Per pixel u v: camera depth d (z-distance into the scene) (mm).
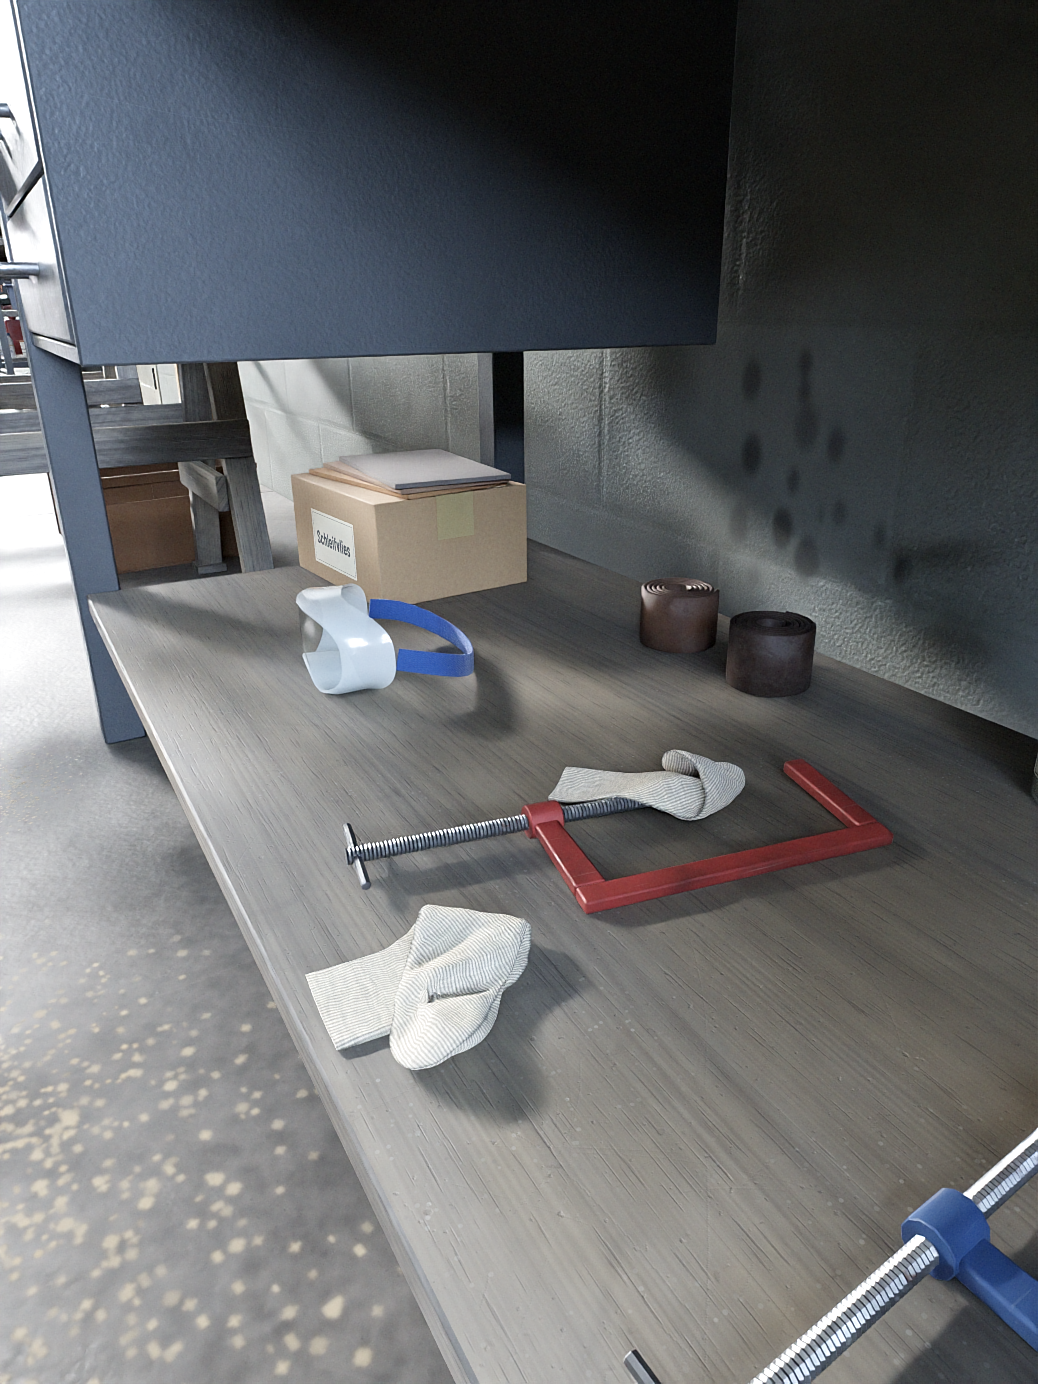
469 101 719
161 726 773
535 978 482
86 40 591
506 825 596
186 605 1084
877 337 878
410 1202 362
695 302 879
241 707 808
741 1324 318
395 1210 359
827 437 952
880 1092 411
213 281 671
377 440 2018
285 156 668
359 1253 555
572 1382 301
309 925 524
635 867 575
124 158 621
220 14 622
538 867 576
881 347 876
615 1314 321
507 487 1105
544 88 744
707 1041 440
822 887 554
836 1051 433
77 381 1053
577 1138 389
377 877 567
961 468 829
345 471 1149
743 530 1086
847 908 535
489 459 1359
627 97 781
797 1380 288
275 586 1154
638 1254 342
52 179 606
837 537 967
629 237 823
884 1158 379
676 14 778
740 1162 378
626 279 835
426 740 744
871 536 929
